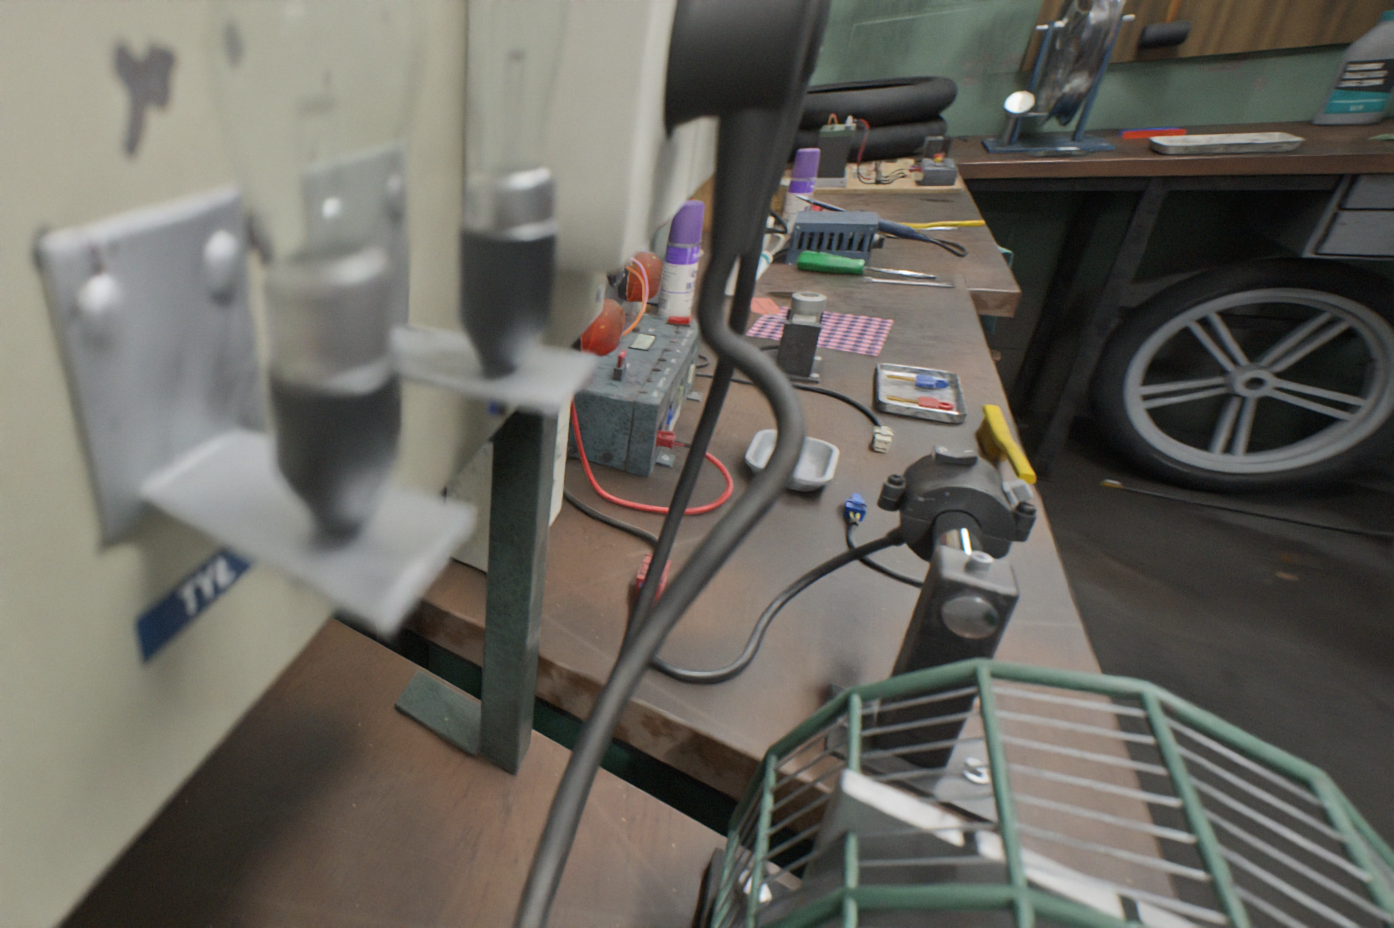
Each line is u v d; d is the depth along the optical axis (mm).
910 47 2318
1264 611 1544
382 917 378
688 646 491
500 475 370
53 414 90
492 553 392
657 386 688
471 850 404
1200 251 2036
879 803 218
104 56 87
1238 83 1897
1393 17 1644
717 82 153
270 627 142
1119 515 1877
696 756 439
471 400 210
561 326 275
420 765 458
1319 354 1950
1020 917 173
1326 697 1350
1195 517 1833
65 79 83
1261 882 1096
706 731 430
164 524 111
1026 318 2338
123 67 89
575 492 681
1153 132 1894
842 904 210
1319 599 1554
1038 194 2225
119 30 88
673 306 1050
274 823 435
